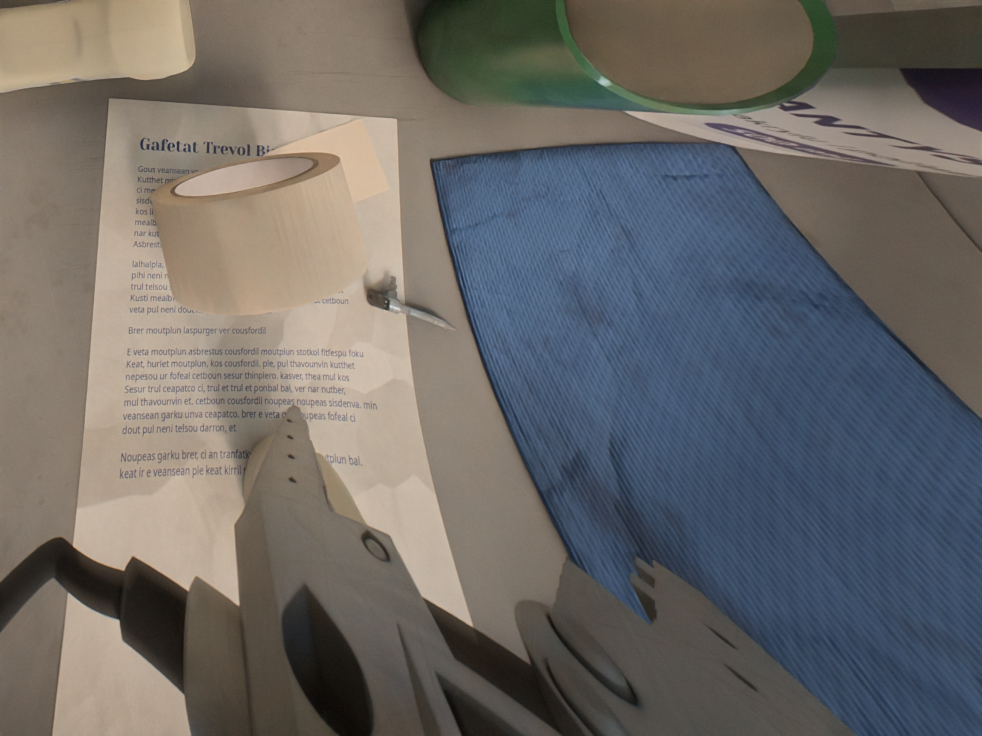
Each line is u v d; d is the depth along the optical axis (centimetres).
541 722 9.4
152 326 28.2
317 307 29.9
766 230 34.8
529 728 9.2
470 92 31.3
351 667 11.1
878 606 31.9
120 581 13.4
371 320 30.3
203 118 30.5
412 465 29.5
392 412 29.7
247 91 31.3
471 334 31.2
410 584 12.2
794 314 34.1
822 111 29.4
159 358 28.0
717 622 16.2
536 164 33.6
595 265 33.0
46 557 13.7
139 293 28.3
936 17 28.3
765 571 31.4
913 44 28.0
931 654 31.9
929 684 31.7
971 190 36.7
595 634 12.4
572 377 31.6
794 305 34.2
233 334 28.8
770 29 26.4
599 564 30.2
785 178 35.8
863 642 31.6
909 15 28.7
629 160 34.6
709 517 31.5
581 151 34.2
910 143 29.6
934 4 55.2
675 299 33.3
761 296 34.0
